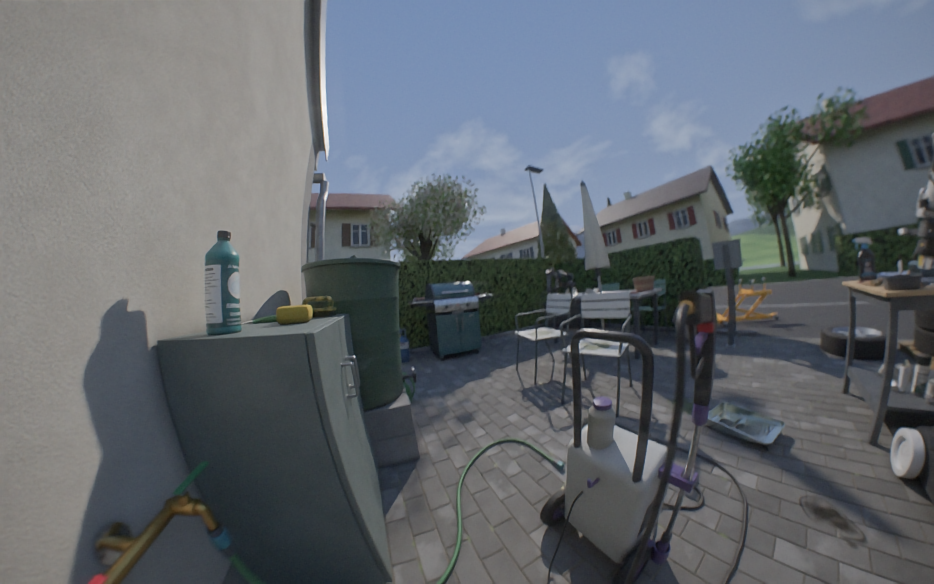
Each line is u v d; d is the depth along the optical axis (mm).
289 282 1029
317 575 249
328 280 926
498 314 4248
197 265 357
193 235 339
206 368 261
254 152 587
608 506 372
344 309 942
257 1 283
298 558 246
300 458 316
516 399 1650
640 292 2177
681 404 161
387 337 1085
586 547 410
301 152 1112
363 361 969
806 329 1060
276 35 470
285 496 281
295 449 316
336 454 351
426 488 794
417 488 793
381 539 412
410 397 1730
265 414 303
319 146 1515
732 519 265
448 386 2047
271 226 810
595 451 465
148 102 136
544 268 4869
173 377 222
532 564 394
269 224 788
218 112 342
